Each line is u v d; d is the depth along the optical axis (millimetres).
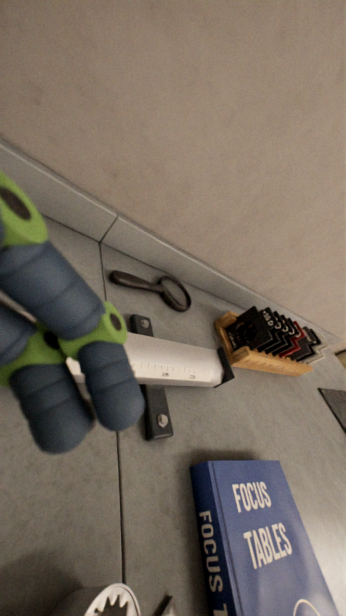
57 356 71
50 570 184
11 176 322
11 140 319
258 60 319
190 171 392
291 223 538
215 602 234
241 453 371
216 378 371
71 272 63
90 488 219
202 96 327
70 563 192
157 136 346
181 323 455
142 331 348
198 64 306
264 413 478
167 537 242
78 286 64
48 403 65
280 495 334
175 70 304
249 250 572
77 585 189
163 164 374
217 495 266
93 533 207
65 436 65
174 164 378
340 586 368
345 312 1020
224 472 289
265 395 522
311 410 642
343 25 322
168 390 338
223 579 234
